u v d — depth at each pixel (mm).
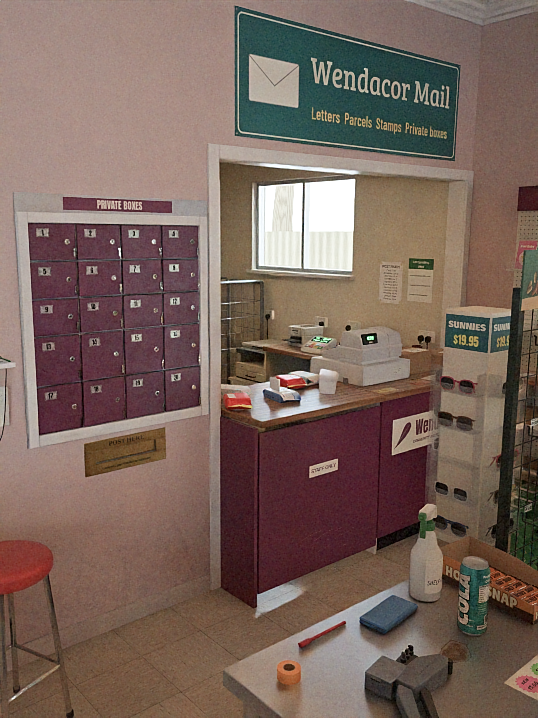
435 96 4078
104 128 2806
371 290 5166
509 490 1966
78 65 2704
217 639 3079
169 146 3006
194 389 3260
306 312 5729
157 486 3214
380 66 3752
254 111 3261
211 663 2909
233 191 6291
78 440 2924
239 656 2957
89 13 2704
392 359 4096
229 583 3464
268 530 3323
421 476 4056
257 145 3308
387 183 4946
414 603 1701
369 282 5173
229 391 3577
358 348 3918
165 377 3147
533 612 1639
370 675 1396
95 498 3015
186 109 3034
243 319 6383
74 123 2724
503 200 4280
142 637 3092
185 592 3393
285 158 3408
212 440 3362
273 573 3385
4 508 2761
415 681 1370
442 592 1787
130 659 2935
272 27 3260
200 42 3033
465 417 2231
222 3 3077
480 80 4315
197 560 3428
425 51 3976
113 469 3045
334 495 3593
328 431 3496
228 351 6549
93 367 2911
